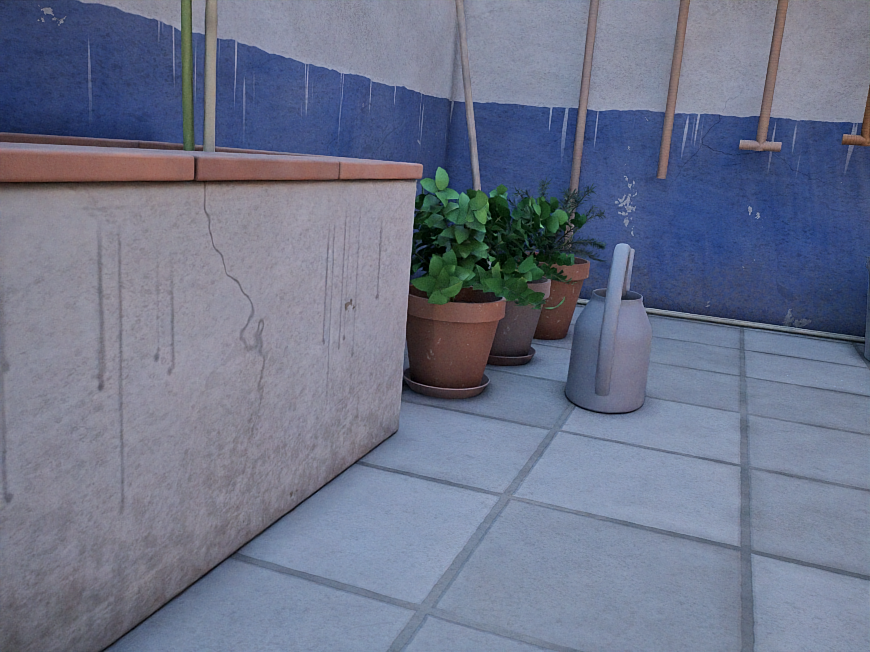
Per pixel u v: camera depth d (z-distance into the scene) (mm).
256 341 826
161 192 656
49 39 1106
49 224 553
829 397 1662
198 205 704
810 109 2259
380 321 1123
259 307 822
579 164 2450
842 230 2283
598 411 1434
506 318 1673
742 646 757
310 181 887
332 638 720
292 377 909
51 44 1111
